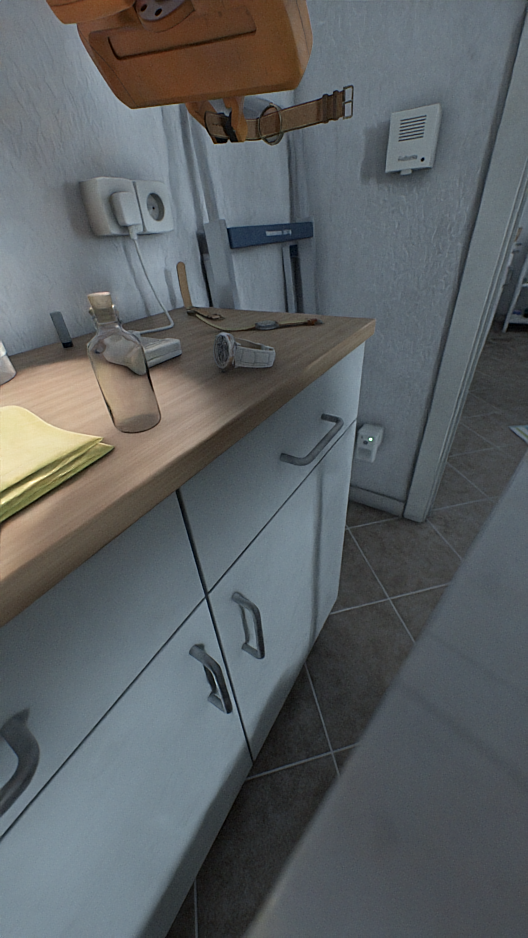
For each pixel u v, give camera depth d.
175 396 0.335
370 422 1.222
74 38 0.462
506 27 0.638
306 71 0.822
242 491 0.357
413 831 0.071
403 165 0.785
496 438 1.778
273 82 0.280
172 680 0.342
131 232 0.543
